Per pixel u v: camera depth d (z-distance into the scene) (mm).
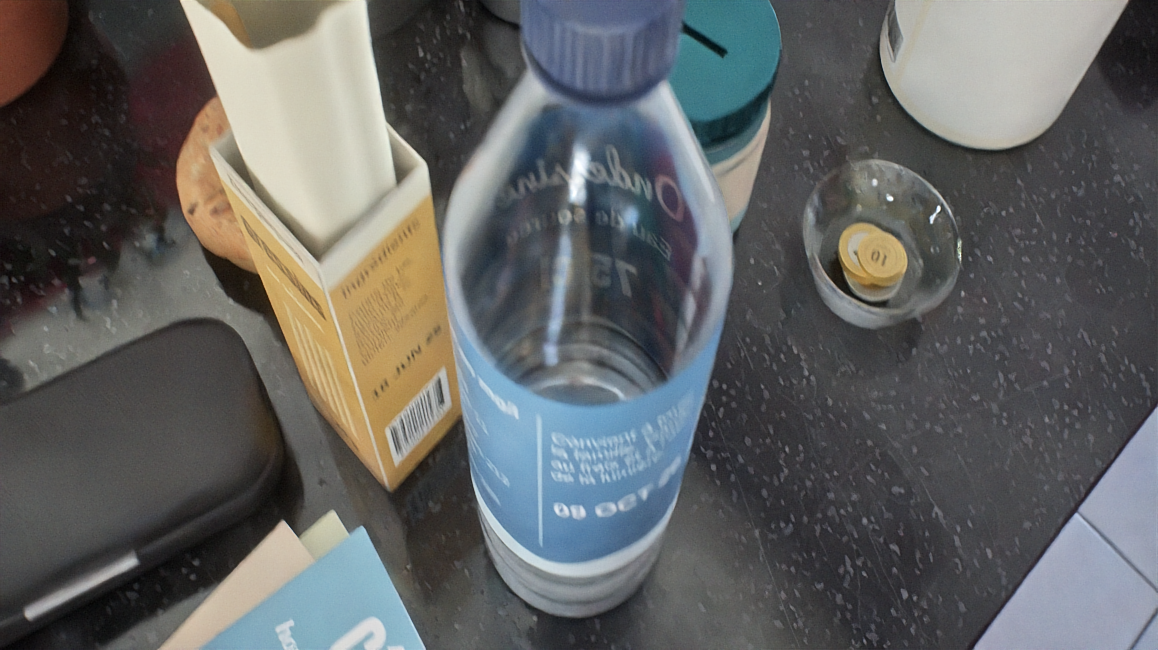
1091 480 429
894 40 496
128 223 471
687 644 399
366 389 353
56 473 379
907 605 406
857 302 461
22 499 375
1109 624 1328
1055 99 474
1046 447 434
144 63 508
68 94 499
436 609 402
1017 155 494
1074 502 425
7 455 382
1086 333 456
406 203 307
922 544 416
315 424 433
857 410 439
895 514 421
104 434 386
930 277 466
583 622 401
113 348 445
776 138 496
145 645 396
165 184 480
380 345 343
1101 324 458
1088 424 439
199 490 381
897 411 440
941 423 438
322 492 421
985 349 452
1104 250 474
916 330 455
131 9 521
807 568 411
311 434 431
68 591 379
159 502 377
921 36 473
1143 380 448
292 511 417
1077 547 1368
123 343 446
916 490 426
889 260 451
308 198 280
